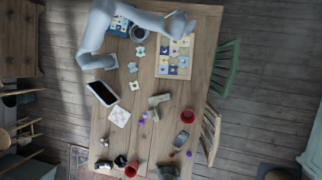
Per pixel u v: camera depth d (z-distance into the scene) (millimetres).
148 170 1322
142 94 1245
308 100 1707
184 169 1263
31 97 2279
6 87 2263
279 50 1695
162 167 1244
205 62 1129
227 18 1746
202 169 2024
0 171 1896
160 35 1149
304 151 1780
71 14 2076
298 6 1613
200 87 1157
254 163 1896
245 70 1781
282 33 1670
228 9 1732
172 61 1165
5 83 2184
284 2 1631
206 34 1103
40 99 2340
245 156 1905
